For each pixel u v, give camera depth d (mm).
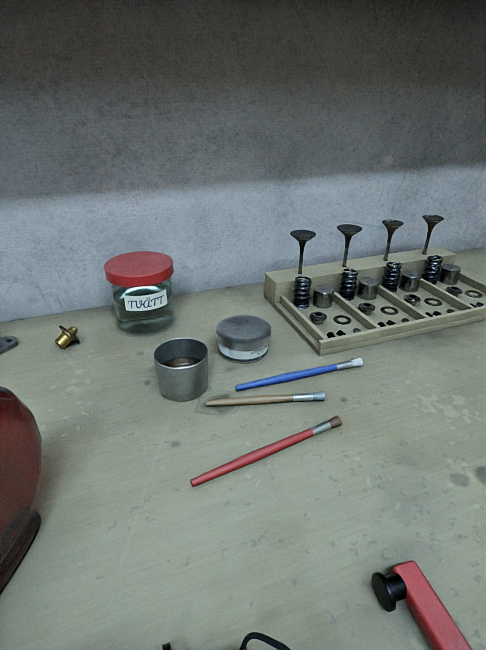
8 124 468
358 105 597
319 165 620
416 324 528
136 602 264
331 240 692
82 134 497
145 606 262
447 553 291
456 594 269
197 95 519
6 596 267
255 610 260
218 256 634
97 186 529
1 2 420
